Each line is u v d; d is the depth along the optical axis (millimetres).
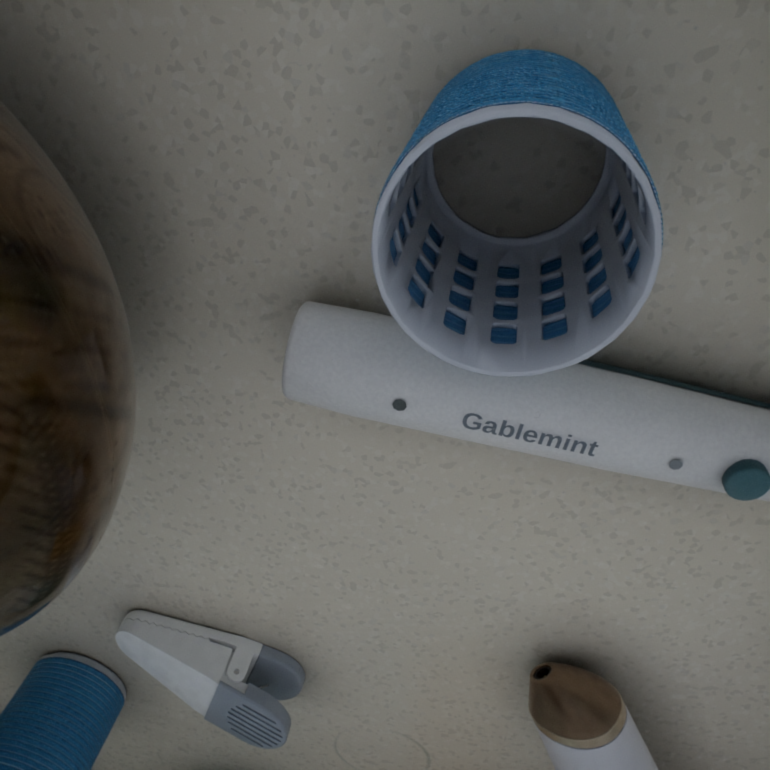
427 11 148
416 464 223
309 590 271
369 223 179
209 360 214
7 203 111
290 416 221
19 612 145
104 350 130
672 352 184
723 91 147
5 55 170
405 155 111
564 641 261
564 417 171
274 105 166
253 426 226
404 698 302
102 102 173
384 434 218
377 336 174
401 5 149
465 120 103
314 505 243
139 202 187
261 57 160
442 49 152
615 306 123
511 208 170
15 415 113
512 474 218
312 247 185
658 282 174
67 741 301
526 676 278
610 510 220
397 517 239
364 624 277
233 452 235
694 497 211
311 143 169
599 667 266
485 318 143
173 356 215
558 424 172
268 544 259
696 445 171
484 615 260
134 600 296
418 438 217
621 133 107
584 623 253
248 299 198
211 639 293
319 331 174
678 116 151
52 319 116
